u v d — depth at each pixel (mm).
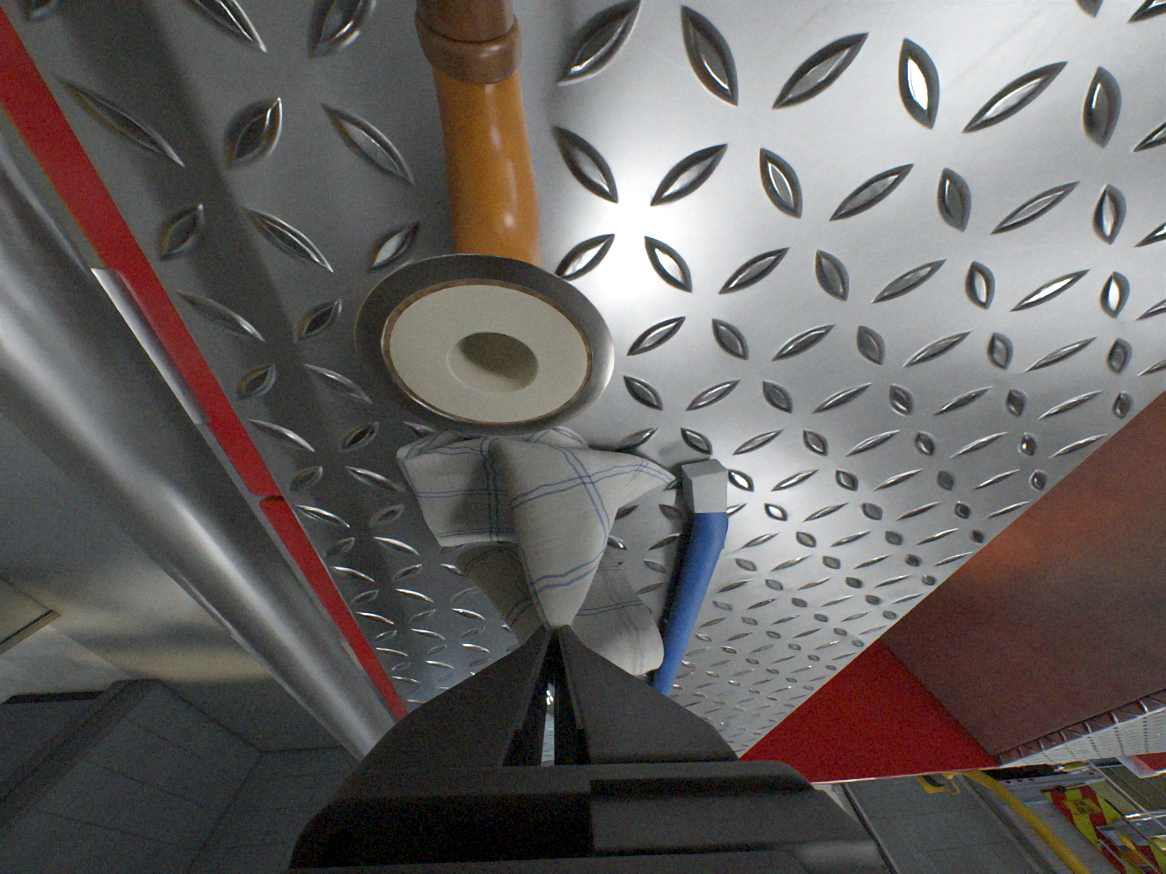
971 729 825
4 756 1859
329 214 110
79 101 92
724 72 98
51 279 58
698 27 93
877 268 132
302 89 94
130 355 69
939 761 770
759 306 137
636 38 93
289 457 162
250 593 103
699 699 385
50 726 1991
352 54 91
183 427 80
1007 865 2605
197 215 108
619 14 90
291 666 125
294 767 2918
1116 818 4113
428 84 95
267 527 1482
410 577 220
